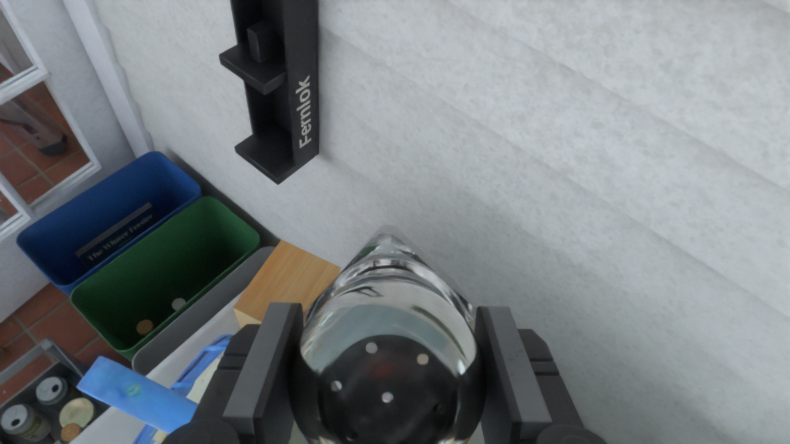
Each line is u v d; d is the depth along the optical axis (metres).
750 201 0.363
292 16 0.501
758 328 0.427
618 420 0.666
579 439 0.073
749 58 0.306
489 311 0.108
